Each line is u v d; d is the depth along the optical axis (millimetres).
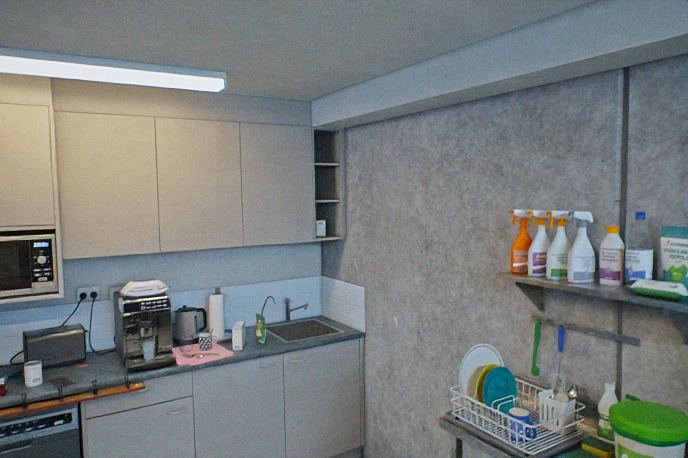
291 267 3771
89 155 2696
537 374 2163
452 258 2665
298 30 1926
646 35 1541
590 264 1897
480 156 2462
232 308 3542
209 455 2913
